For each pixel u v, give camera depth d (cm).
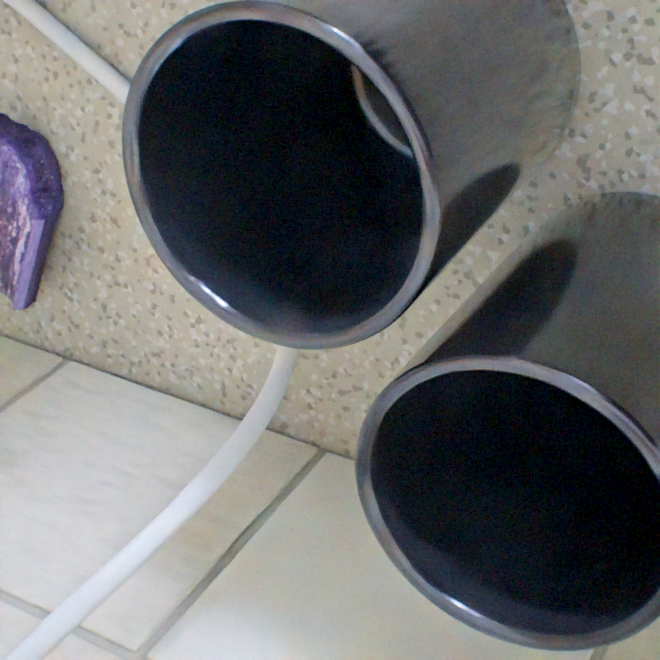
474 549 27.4
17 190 38.1
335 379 37.9
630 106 29.0
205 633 31.7
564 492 29.7
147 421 40.2
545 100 26.5
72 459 38.2
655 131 29.0
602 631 24.3
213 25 22.0
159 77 23.5
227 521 35.8
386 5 22.4
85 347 43.0
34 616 32.0
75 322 42.7
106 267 40.6
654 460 21.7
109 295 41.1
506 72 24.5
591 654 31.7
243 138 27.9
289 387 39.0
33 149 38.5
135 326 41.2
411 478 27.1
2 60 38.5
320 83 30.8
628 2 27.8
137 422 40.1
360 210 29.7
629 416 21.6
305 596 33.1
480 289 27.0
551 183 31.0
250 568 34.0
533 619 25.7
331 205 29.4
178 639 31.5
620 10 28.0
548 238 28.1
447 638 31.9
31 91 38.5
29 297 41.1
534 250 27.6
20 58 38.0
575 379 21.8
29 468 37.7
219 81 26.3
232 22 21.9
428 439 27.9
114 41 35.9
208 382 40.8
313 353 37.8
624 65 28.6
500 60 24.4
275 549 34.8
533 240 28.7
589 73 29.1
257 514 36.2
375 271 26.7
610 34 28.4
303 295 26.0
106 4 35.3
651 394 22.5
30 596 32.6
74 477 37.4
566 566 27.2
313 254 27.6
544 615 25.7
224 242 26.4
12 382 41.9
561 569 27.1
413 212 29.8
